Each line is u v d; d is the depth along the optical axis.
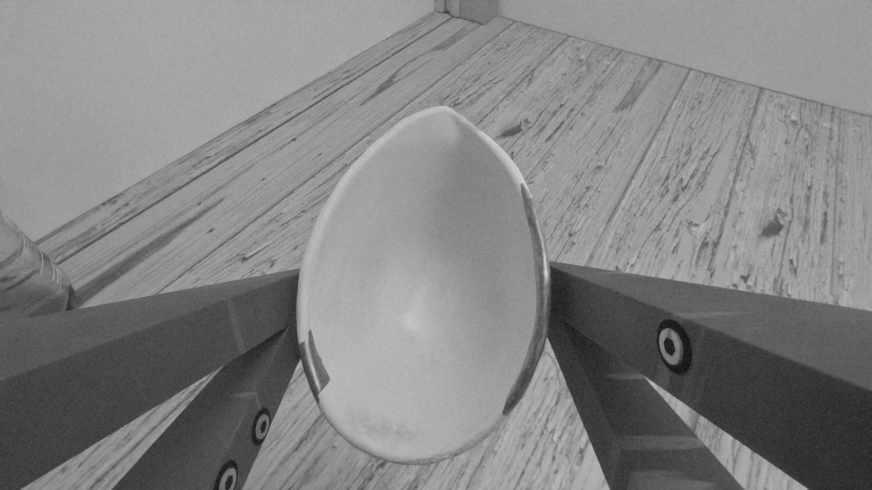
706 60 0.511
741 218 0.357
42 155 0.297
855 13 0.424
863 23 0.425
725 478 0.060
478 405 0.084
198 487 0.061
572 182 0.380
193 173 0.371
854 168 0.405
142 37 0.317
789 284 0.313
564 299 0.082
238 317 0.068
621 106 0.464
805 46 0.457
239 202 0.350
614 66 0.523
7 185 0.288
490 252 0.112
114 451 0.226
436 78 0.491
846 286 0.314
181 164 0.378
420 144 0.101
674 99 0.477
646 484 0.060
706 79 0.509
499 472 0.225
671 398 0.255
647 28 0.522
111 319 0.053
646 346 0.055
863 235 0.348
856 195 0.380
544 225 0.344
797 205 0.369
